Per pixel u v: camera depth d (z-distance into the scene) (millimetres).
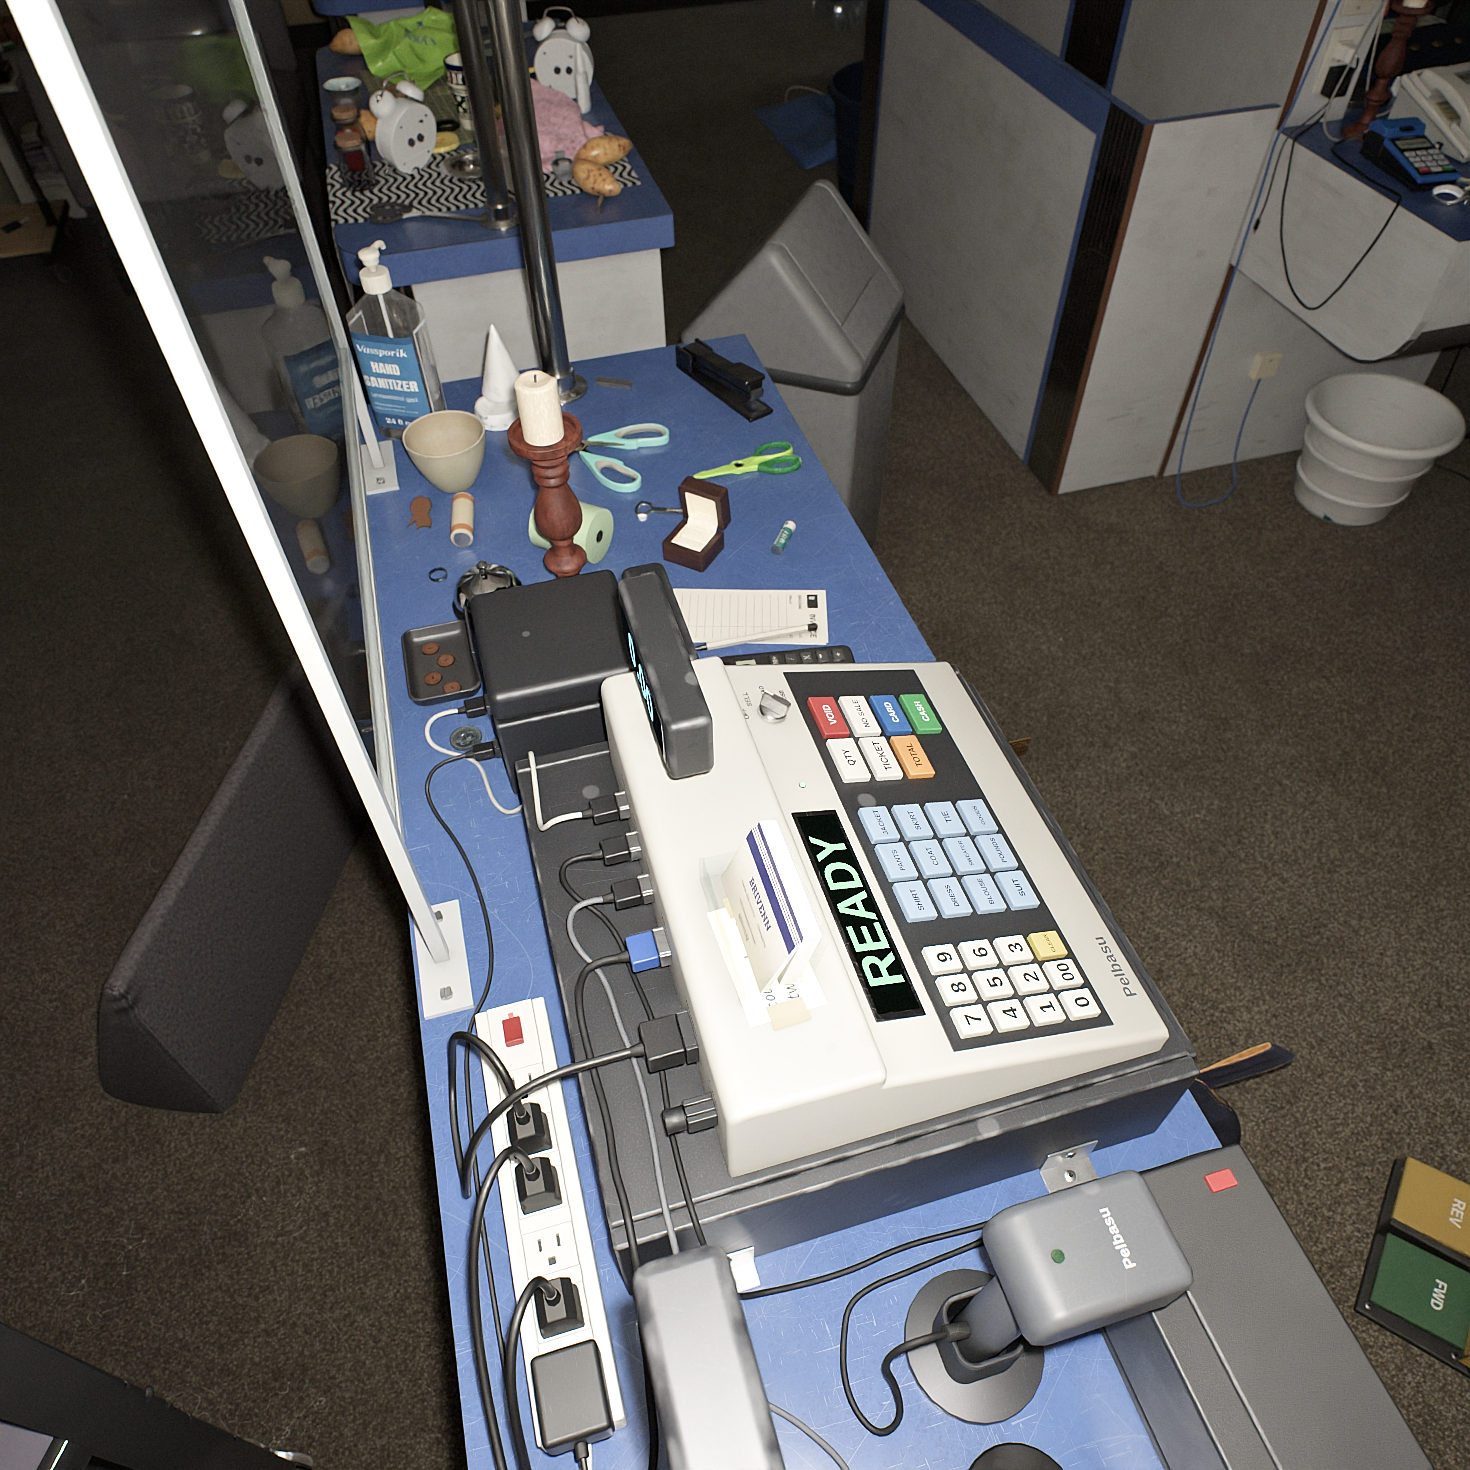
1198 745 2262
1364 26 2107
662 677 718
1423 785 2183
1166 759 2239
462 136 2097
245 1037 1783
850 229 2125
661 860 732
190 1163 1727
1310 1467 593
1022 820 828
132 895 2062
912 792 820
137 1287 1608
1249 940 1959
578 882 839
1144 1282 575
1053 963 728
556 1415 644
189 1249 1642
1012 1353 667
